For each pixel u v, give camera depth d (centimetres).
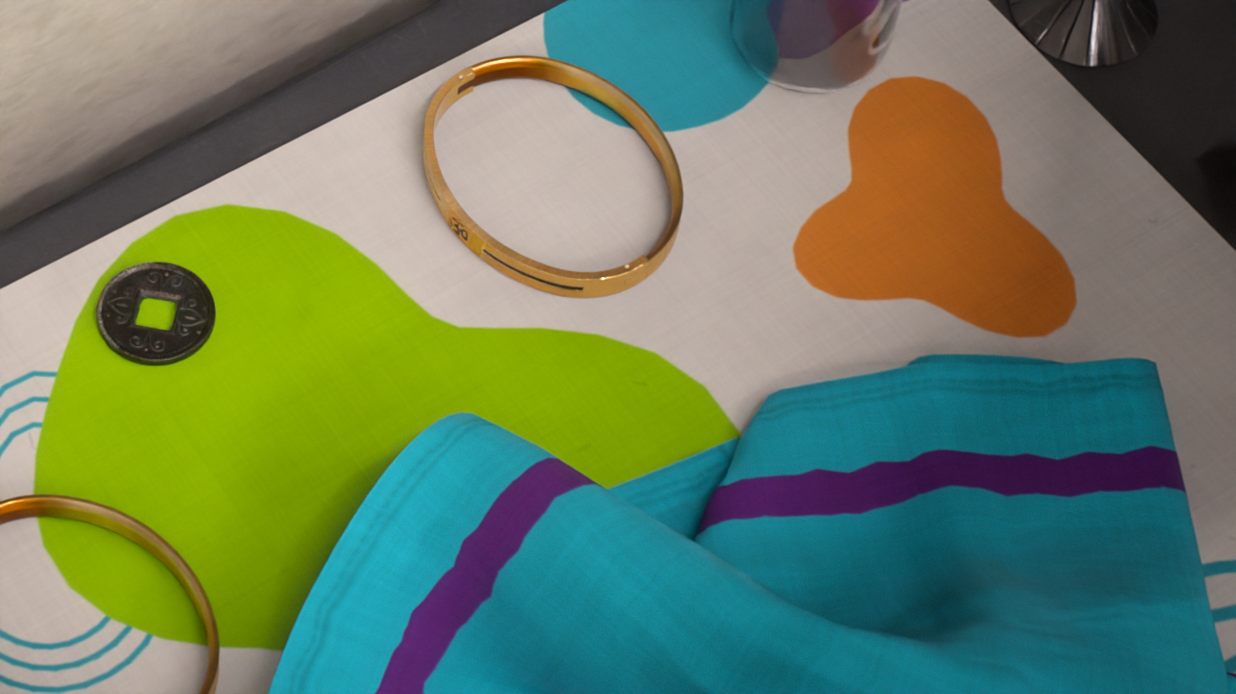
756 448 71.8
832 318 74.8
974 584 67.5
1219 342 74.4
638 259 74.7
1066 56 79.7
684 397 73.4
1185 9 80.9
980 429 72.0
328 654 67.6
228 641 69.5
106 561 70.6
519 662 67.5
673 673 64.6
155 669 69.0
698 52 79.6
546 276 74.6
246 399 73.3
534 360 74.0
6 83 74.8
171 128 80.5
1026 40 79.9
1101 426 72.1
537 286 75.1
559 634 66.1
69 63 75.8
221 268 75.5
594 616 65.4
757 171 77.4
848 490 71.1
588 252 75.9
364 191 76.9
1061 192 77.1
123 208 76.8
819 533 70.3
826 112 78.5
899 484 71.2
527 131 78.1
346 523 71.3
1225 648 69.6
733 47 79.7
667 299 75.1
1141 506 70.6
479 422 68.5
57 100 76.6
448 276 75.4
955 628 65.3
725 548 69.7
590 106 78.5
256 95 81.8
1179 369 74.0
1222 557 70.9
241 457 72.3
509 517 66.8
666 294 75.1
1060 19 79.8
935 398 72.3
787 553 69.7
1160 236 76.3
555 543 66.1
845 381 72.9
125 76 77.6
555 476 67.0
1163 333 74.6
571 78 78.4
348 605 67.7
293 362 73.9
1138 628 67.3
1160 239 76.2
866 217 76.6
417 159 77.5
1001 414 72.4
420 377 73.7
